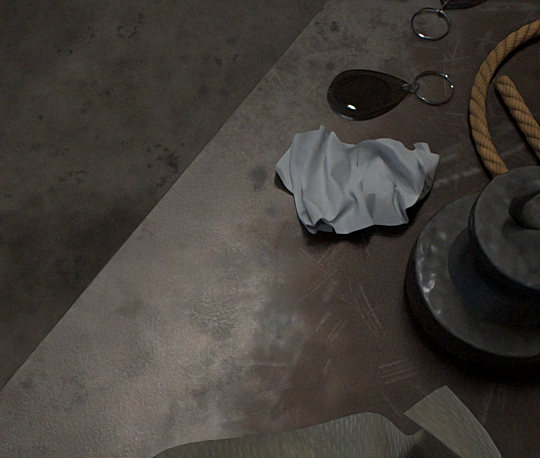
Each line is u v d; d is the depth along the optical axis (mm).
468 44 440
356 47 439
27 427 343
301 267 377
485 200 294
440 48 438
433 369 355
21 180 1424
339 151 387
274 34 1579
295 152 390
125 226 1382
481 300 322
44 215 1391
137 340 361
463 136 412
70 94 1511
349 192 382
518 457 337
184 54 1556
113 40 1571
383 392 350
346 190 386
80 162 1441
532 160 405
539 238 287
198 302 369
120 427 343
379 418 295
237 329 363
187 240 384
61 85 1521
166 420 344
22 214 1392
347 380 352
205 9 1608
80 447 339
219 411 346
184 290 372
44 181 1423
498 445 339
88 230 1378
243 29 1585
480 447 267
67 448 339
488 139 397
